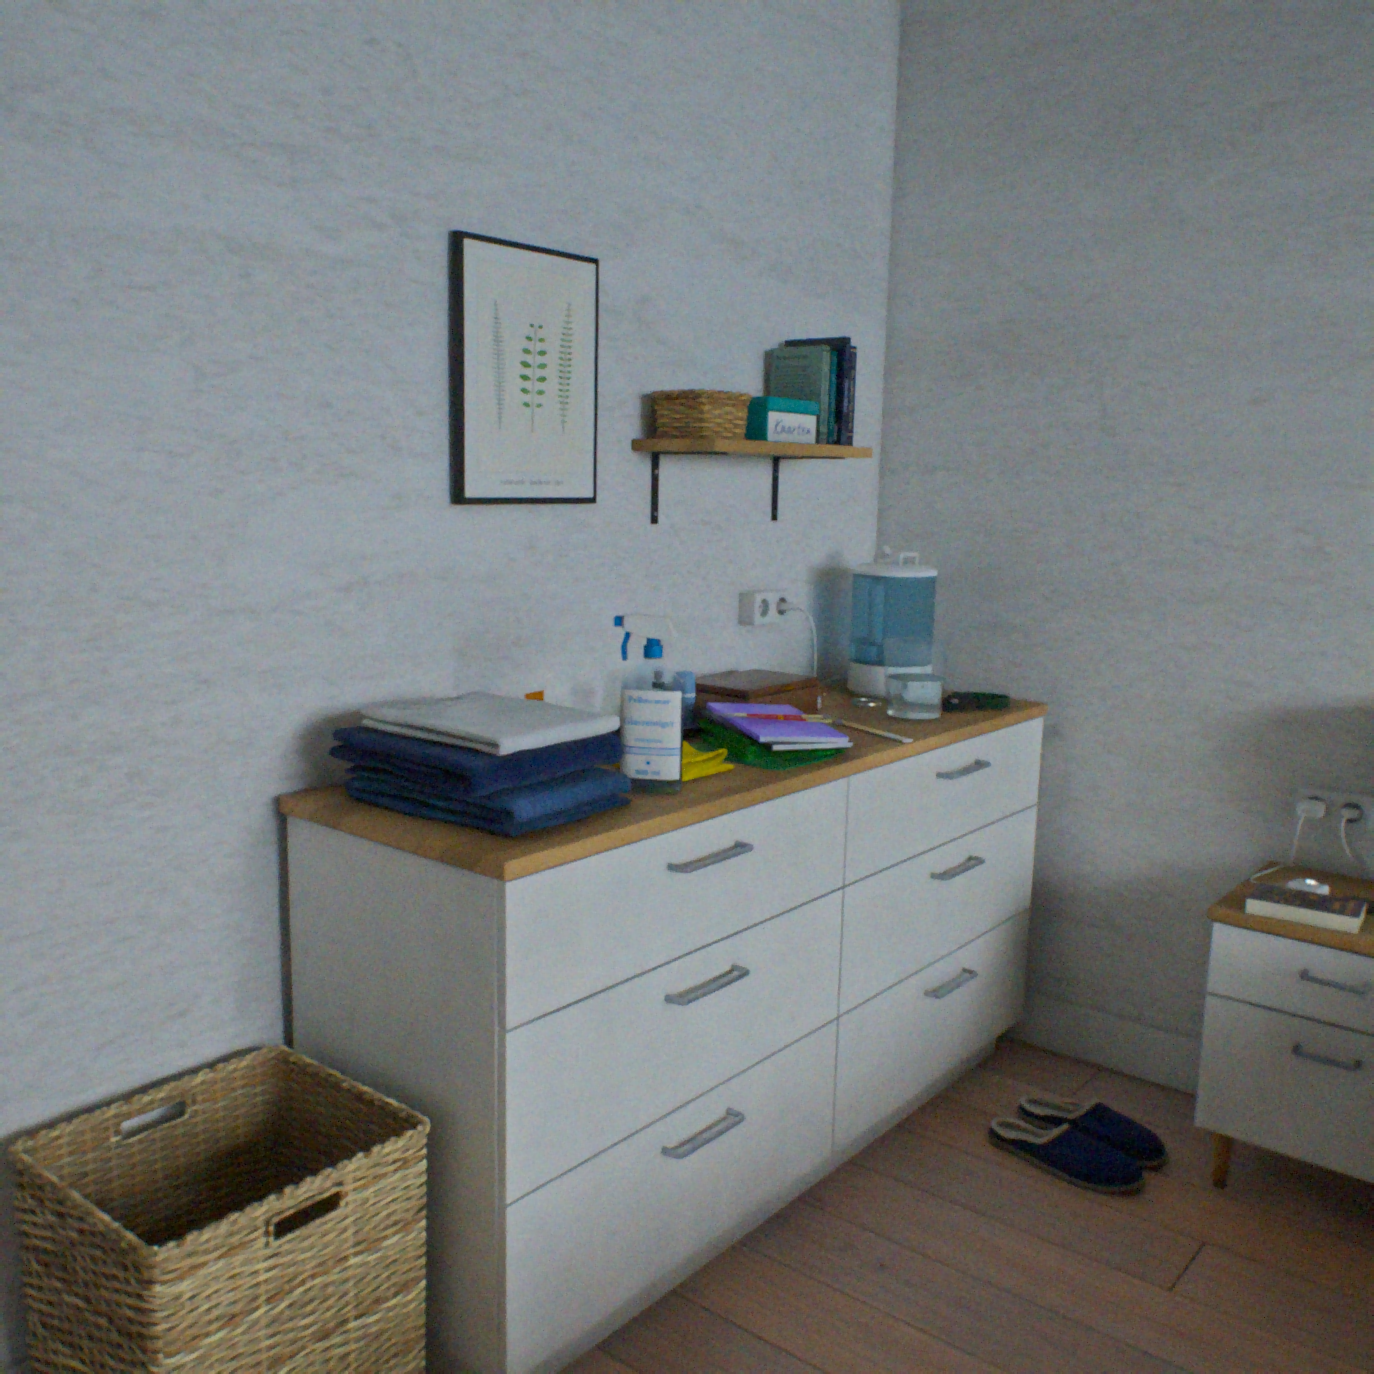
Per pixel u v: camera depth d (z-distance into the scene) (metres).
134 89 1.626
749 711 2.325
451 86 2.003
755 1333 1.985
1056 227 2.778
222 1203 1.857
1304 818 2.557
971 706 2.694
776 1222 2.282
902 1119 2.655
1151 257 2.660
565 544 2.319
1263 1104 2.305
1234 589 2.632
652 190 2.383
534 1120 1.703
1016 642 2.945
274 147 1.784
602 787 1.816
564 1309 1.799
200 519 1.766
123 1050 1.772
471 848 1.653
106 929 1.732
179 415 1.724
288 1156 1.911
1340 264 2.444
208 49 1.694
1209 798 2.711
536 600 2.279
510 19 2.077
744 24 2.529
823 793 2.163
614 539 2.417
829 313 2.875
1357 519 2.475
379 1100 1.748
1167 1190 2.412
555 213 2.203
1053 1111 2.665
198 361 1.736
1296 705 2.582
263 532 1.843
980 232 2.888
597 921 1.753
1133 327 2.700
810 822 2.143
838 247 2.871
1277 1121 2.293
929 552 3.058
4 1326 1.689
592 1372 1.892
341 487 1.936
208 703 1.809
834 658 3.064
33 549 1.598
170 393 1.711
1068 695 2.881
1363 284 2.423
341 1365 1.623
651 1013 1.871
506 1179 1.676
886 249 3.024
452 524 2.111
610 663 2.451
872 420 3.067
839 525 3.011
